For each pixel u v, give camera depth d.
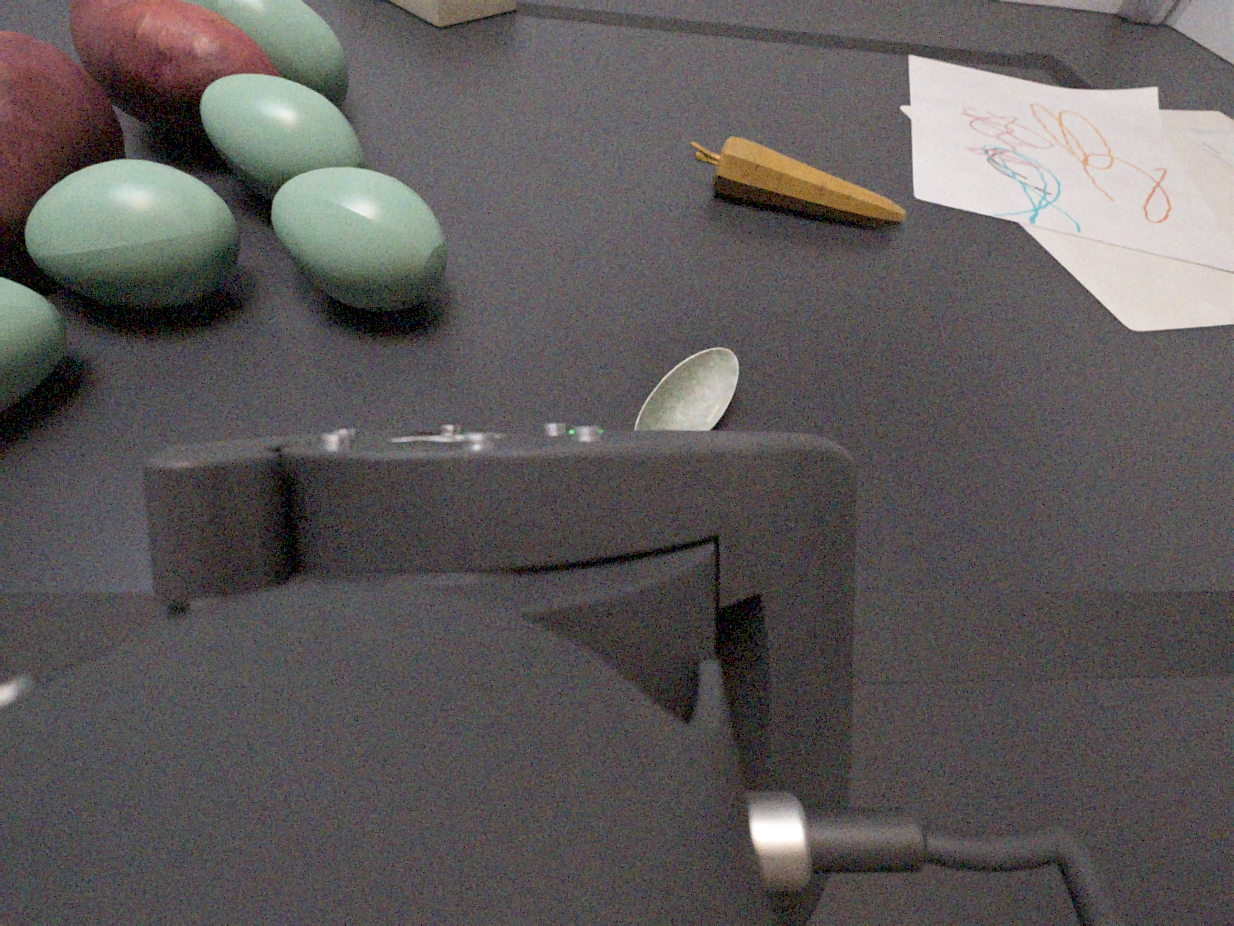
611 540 0.068
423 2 0.514
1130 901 0.182
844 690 0.114
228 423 0.252
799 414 0.289
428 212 0.276
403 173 0.379
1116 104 0.566
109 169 0.247
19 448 0.235
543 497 0.065
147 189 0.247
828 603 0.103
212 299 0.295
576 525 0.066
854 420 0.290
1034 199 0.442
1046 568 0.250
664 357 0.303
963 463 0.281
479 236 0.347
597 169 0.406
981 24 0.683
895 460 0.278
